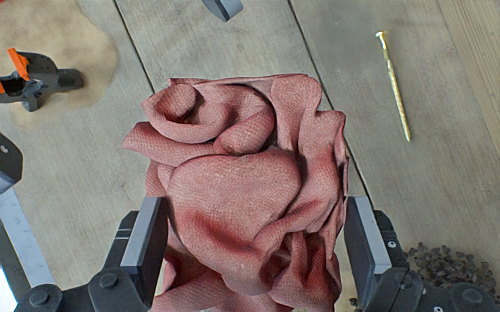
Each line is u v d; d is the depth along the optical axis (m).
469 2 0.459
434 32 0.513
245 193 0.159
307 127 0.163
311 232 0.173
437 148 0.515
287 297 0.157
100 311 0.120
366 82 0.506
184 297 0.183
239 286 0.154
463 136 0.517
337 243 0.506
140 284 0.140
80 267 0.480
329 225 0.170
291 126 0.163
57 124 0.477
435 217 0.515
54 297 0.123
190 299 0.184
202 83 0.159
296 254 0.161
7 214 1.076
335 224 0.169
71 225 0.479
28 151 0.474
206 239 0.151
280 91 0.163
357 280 0.153
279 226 0.152
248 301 0.194
